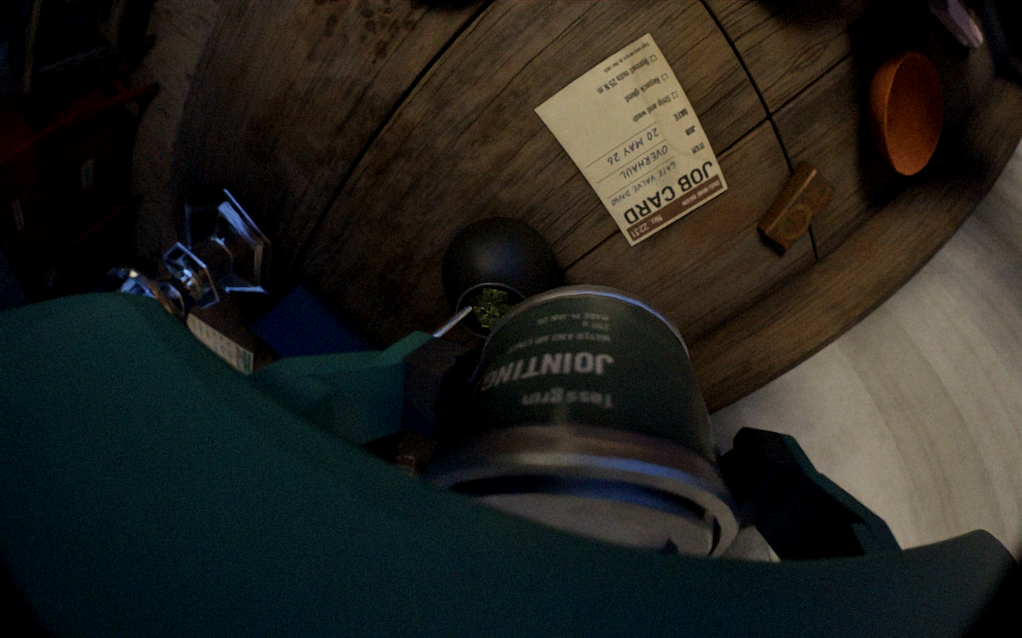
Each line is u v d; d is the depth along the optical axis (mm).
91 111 505
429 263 317
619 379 59
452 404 76
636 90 205
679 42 178
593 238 289
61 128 384
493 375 73
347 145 244
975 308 103
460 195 271
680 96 203
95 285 1427
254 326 373
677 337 89
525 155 247
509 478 53
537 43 192
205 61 182
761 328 301
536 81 210
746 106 198
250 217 281
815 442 226
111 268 156
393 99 221
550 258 247
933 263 164
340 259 319
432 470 55
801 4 130
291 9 167
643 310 88
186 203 265
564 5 173
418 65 205
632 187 254
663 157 235
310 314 348
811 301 263
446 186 267
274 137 237
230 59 186
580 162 245
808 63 160
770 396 288
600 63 196
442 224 290
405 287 337
